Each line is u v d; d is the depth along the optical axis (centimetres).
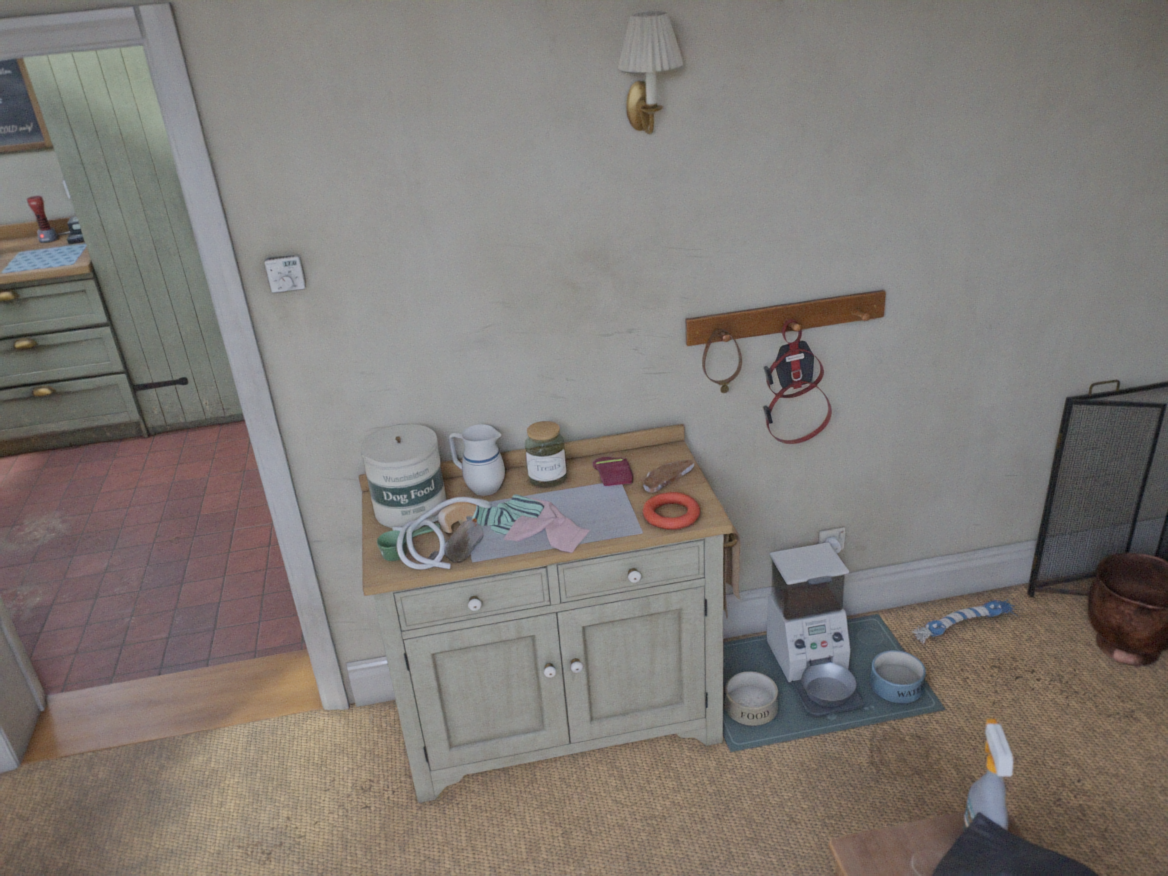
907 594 339.7
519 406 280.1
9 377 459.1
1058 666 312.4
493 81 236.6
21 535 421.3
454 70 233.9
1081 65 261.2
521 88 238.6
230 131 231.6
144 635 358.8
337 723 314.3
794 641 308.8
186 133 228.8
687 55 241.8
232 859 273.8
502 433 283.3
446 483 281.0
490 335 268.0
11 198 473.0
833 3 242.1
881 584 335.3
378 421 274.5
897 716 299.1
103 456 475.1
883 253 277.4
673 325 276.5
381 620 251.5
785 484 310.2
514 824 276.5
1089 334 303.3
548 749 284.2
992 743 177.9
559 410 283.0
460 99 237.3
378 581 244.6
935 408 306.4
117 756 309.6
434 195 247.2
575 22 233.6
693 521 253.8
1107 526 343.7
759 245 269.4
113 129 418.2
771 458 304.4
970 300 289.8
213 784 297.0
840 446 306.9
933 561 336.1
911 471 316.7
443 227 251.5
